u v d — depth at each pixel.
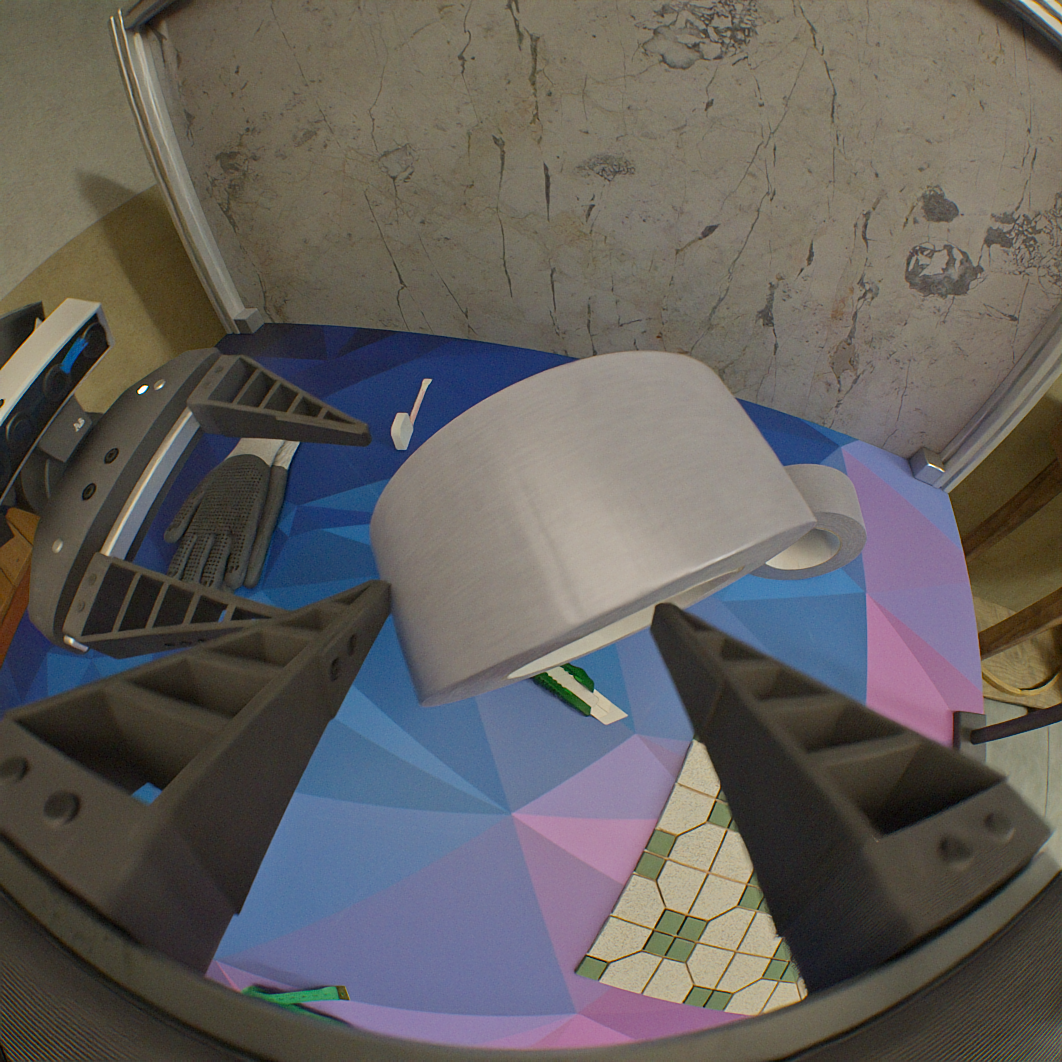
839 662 0.350
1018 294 0.228
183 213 0.427
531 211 0.407
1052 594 0.508
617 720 0.335
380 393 0.540
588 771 0.313
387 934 0.237
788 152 0.261
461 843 0.283
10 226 0.343
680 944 0.227
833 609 0.379
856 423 0.488
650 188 0.347
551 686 0.338
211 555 0.375
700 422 0.083
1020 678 0.873
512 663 0.085
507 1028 0.192
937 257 0.264
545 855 0.278
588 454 0.077
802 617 0.376
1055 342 0.214
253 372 0.166
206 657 0.053
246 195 0.434
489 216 0.424
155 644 0.108
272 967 0.205
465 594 0.080
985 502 0.825
